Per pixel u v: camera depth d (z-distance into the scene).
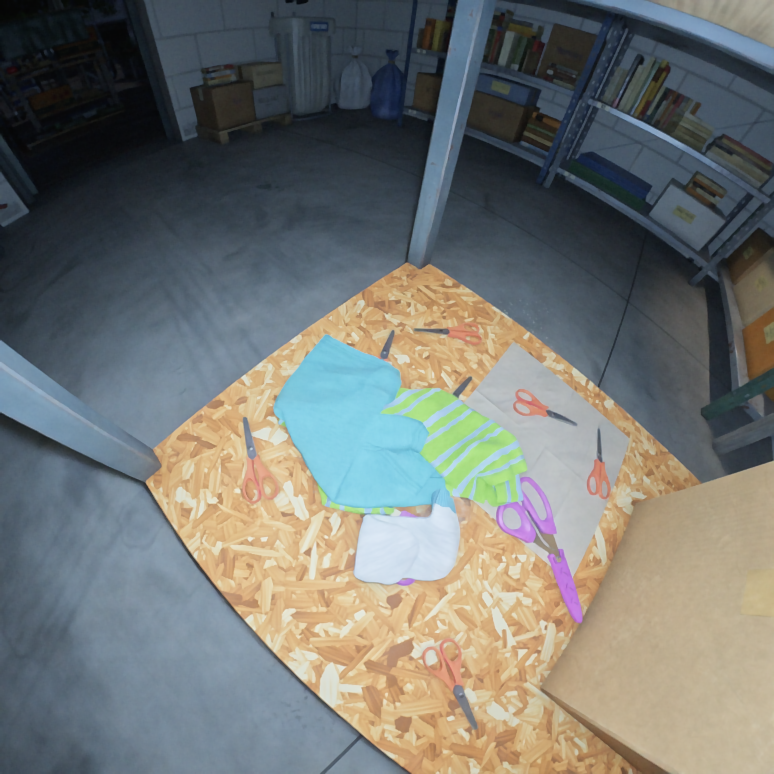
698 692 0.132
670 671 0.164
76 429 0.239
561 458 0.442
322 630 0.308
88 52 1.950
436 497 0.351
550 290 0.999
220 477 0.393
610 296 1.040
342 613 0.321
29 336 0.740
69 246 0.996
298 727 0.373
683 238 1.181
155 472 0.383
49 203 1.235
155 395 0.680
